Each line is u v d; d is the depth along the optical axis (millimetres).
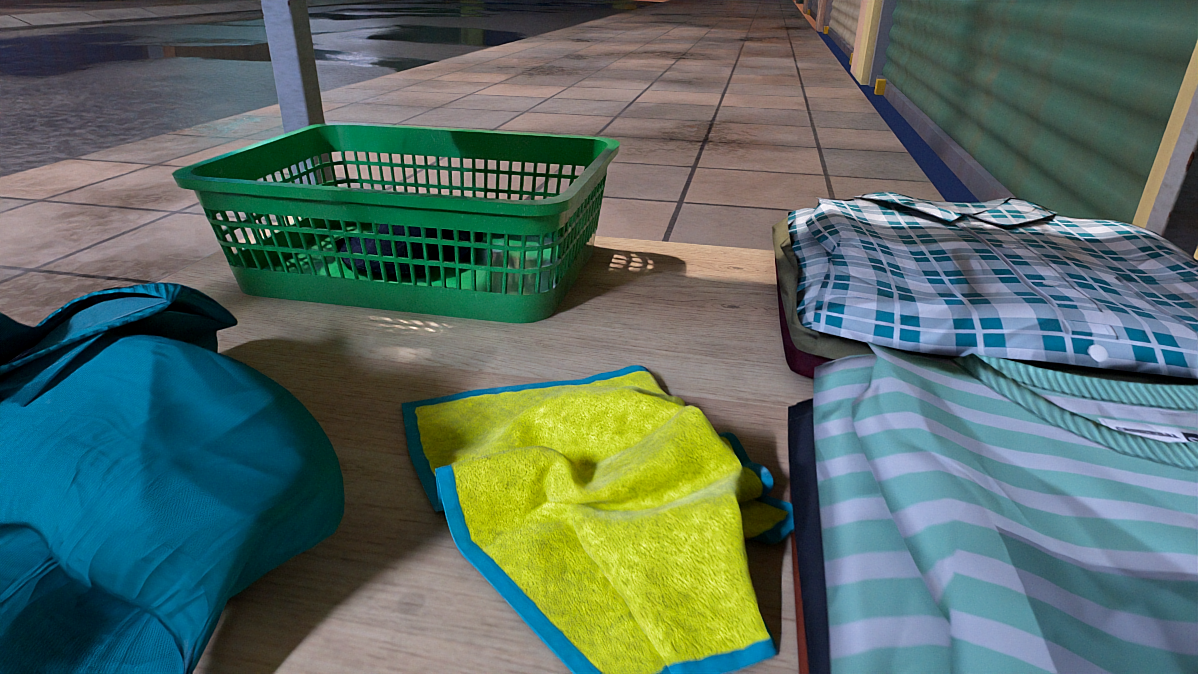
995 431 359
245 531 290
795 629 330
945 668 234
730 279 704
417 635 324
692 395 510
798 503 361
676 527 341
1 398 318
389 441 456
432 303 616
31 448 287
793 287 620
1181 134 682
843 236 604
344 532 382
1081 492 314
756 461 442
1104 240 633
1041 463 335
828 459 346
